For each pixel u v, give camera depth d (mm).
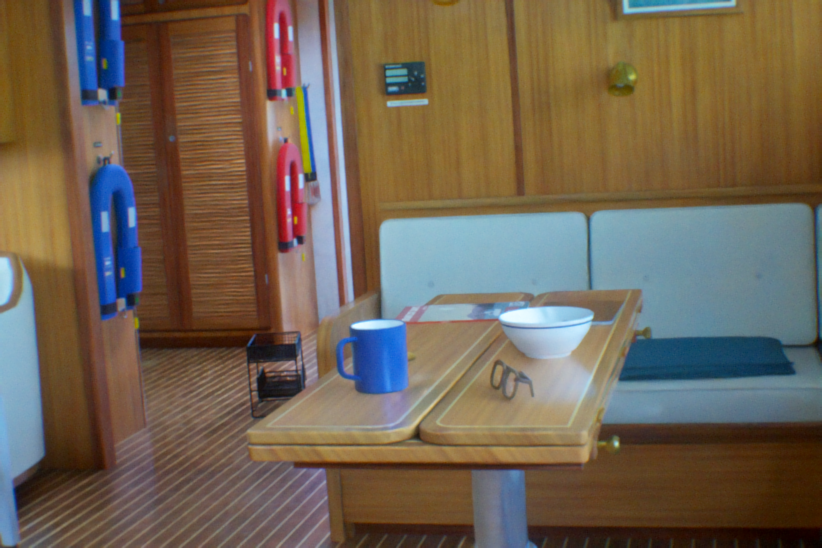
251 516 3584
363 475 3300
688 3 3512
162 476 4050
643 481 3126
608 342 2033
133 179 6274
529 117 3671
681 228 3522
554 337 1899
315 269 6756
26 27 4009
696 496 3100
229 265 6221
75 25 4204
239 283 6230
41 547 3400
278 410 1699
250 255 6194
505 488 2079
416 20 3707
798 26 3456
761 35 3483
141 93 6254
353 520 3325
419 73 3706
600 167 3644
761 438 3033
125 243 4508
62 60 3984
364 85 3773
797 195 3503
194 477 4019
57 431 4196
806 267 3440
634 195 3595
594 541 3203
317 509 3615
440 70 3713
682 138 3577
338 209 6669
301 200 6398
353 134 3793
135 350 4668
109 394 4456
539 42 3632
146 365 5989
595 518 3169
